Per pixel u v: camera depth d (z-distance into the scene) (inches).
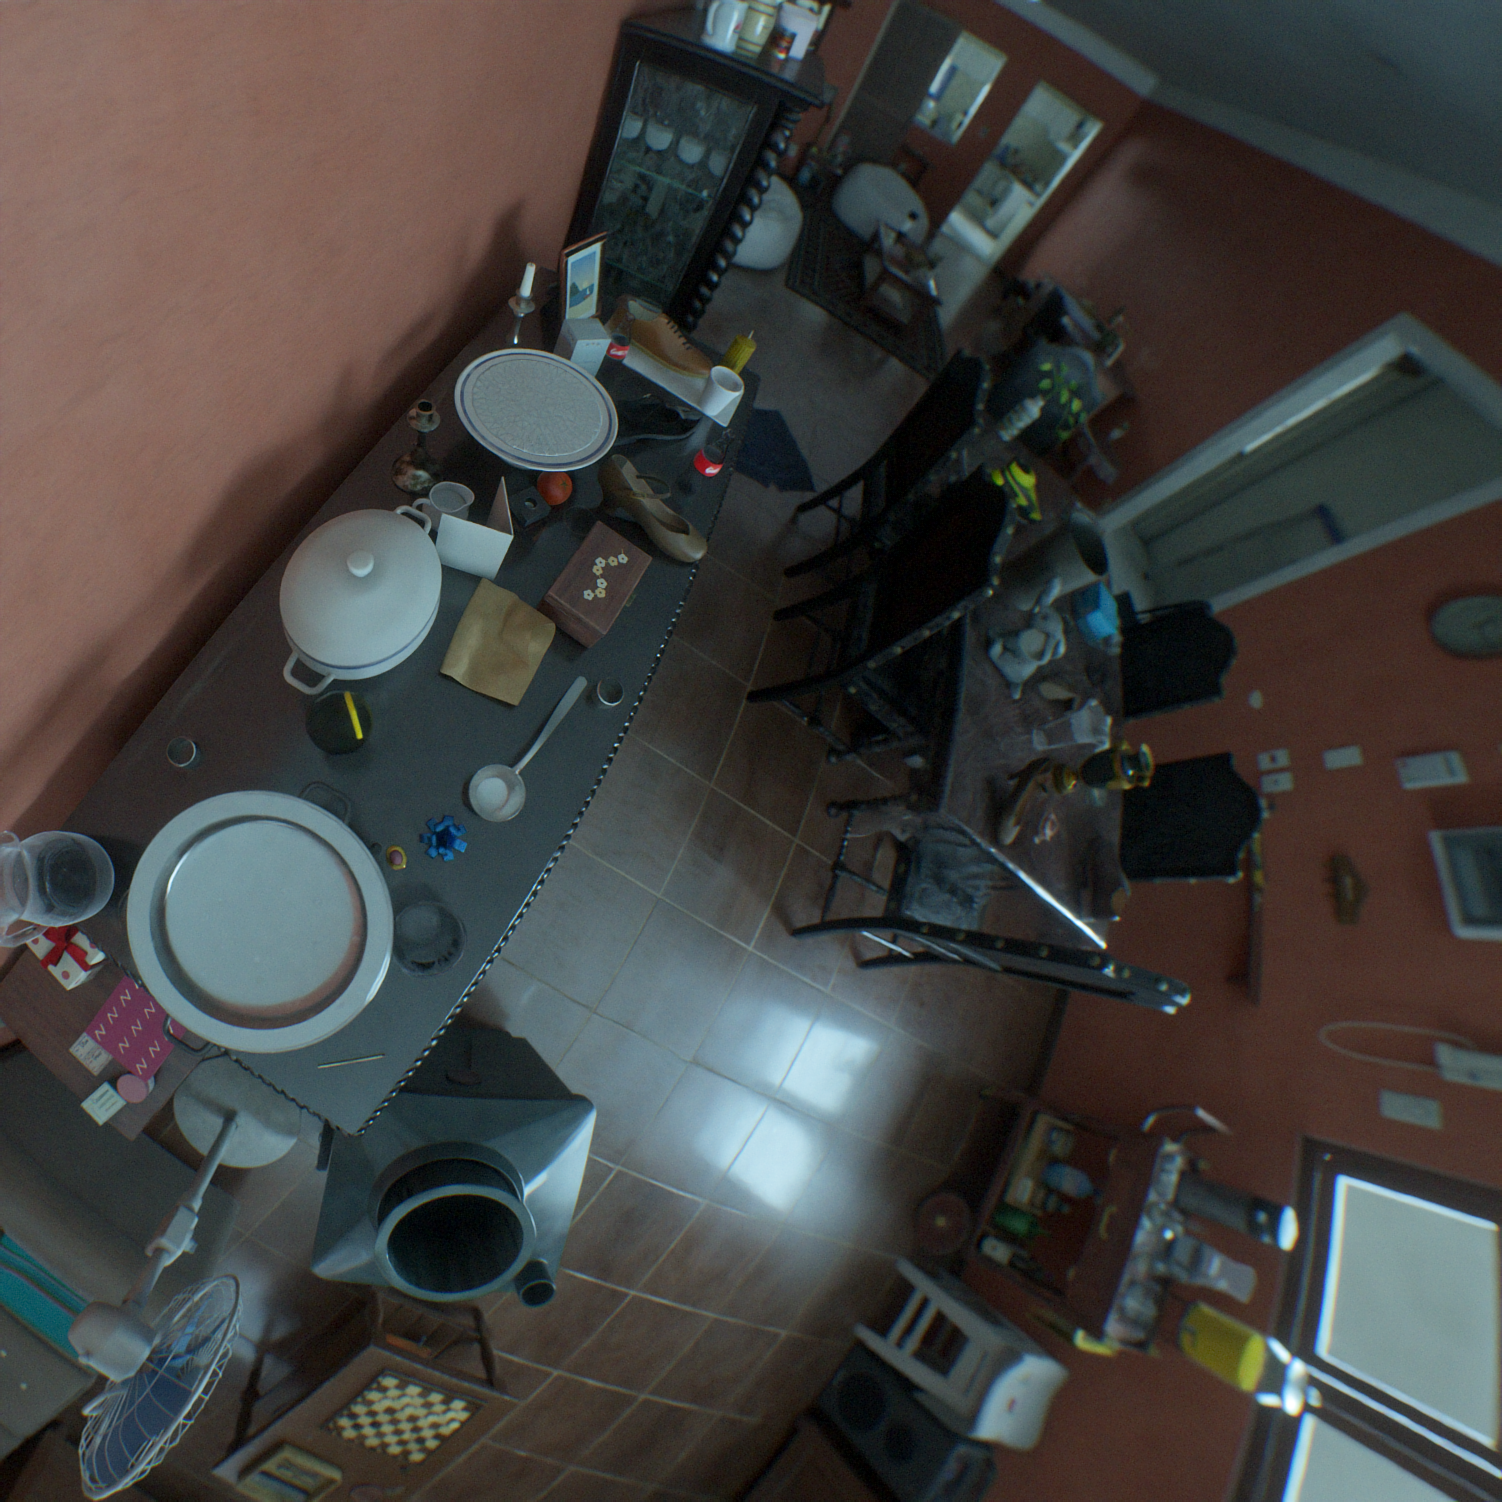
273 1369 31.72
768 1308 29.42
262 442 32.53
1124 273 64.06
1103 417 73.76
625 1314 33.24
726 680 69.67
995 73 79.76
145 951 21.01
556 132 40.27
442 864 28.50
